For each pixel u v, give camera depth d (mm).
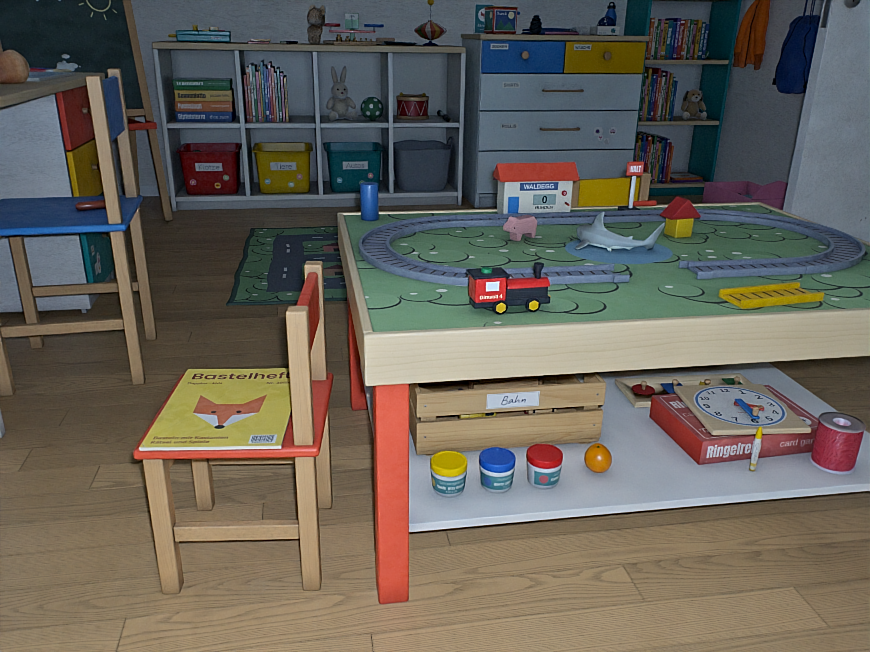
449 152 3994
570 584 1278
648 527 1429
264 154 3818
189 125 3679
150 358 2122
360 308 1128
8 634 1161
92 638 1154
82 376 2008
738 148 4165
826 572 1320
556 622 1196
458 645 1148
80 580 1273
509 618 1202
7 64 1974
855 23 2063
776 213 1787
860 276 1327
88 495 1501
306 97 4080
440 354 1057
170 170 3737
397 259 1369
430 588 1264
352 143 4172
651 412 1542
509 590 1262
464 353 1063
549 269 1308
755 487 1319
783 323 1135
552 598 1246
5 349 1867
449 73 4091
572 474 1347
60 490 1517
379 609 1217
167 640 1151
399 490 1148
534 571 1307
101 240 2520
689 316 1116
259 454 1140
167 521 1188
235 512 1454
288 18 3942
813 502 1516
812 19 3434
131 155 2049
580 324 1080
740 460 1401
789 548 1379
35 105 2186
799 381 2044
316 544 1219
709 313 1141
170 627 1176
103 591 1249
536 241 1520
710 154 4343
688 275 1319
